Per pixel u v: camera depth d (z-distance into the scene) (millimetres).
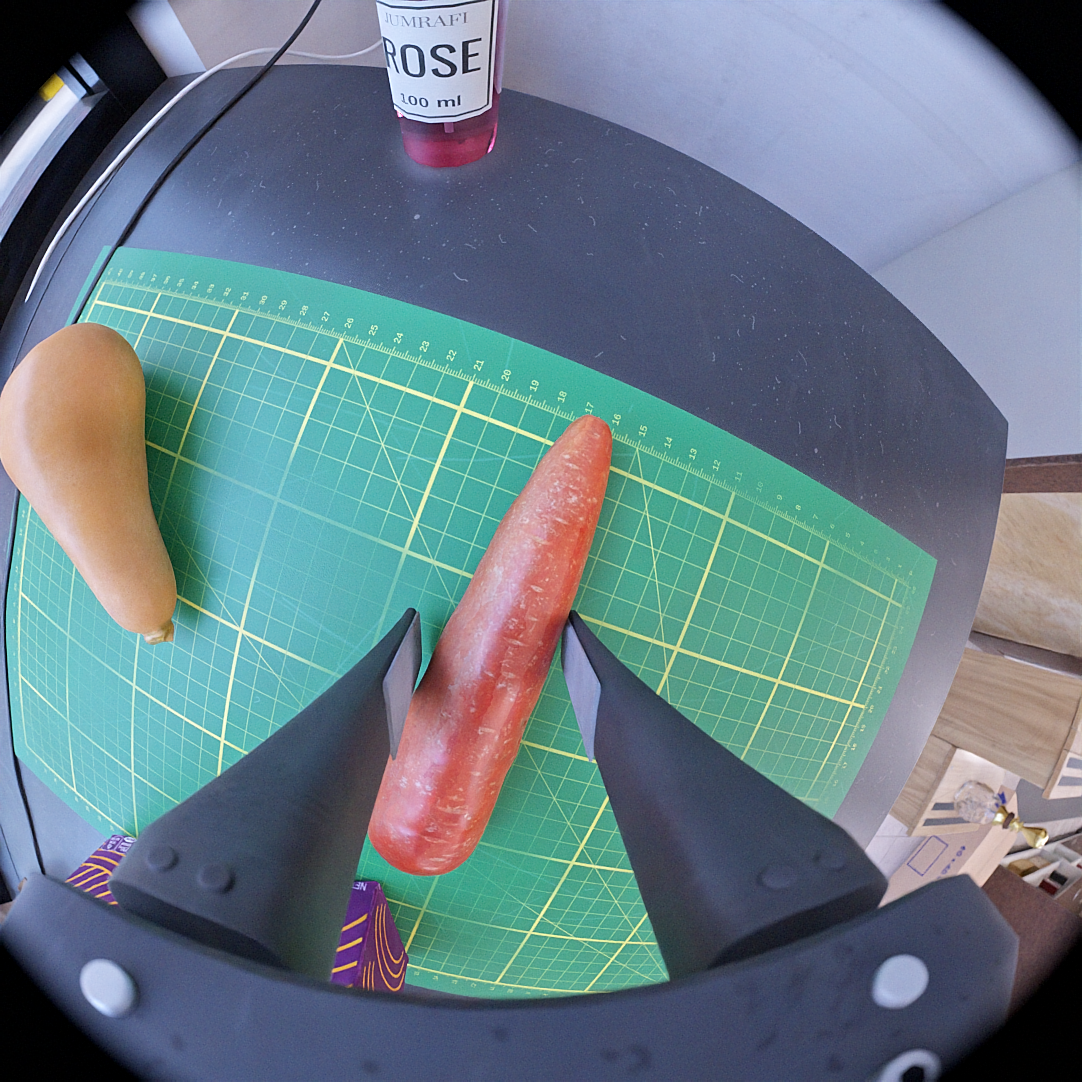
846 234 440
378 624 156
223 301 143
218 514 148
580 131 156
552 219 158
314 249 149
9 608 133
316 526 153
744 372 168
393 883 161
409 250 153
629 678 101
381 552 156
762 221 167
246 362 146
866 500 177
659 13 238
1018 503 260
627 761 78
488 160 153
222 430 147
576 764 166
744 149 395
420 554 157
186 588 148
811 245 170
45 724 138
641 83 353
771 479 169
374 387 153
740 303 167
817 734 178
